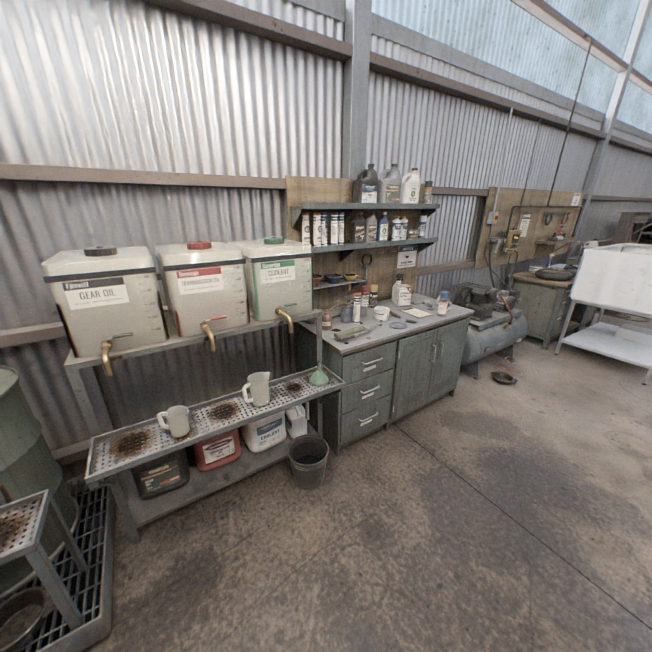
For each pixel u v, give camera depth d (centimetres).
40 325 158.7
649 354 317.3
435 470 204.8
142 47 148.4
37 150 140.6
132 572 147.9
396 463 210.6
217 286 144.1
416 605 135.1
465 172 306.3
